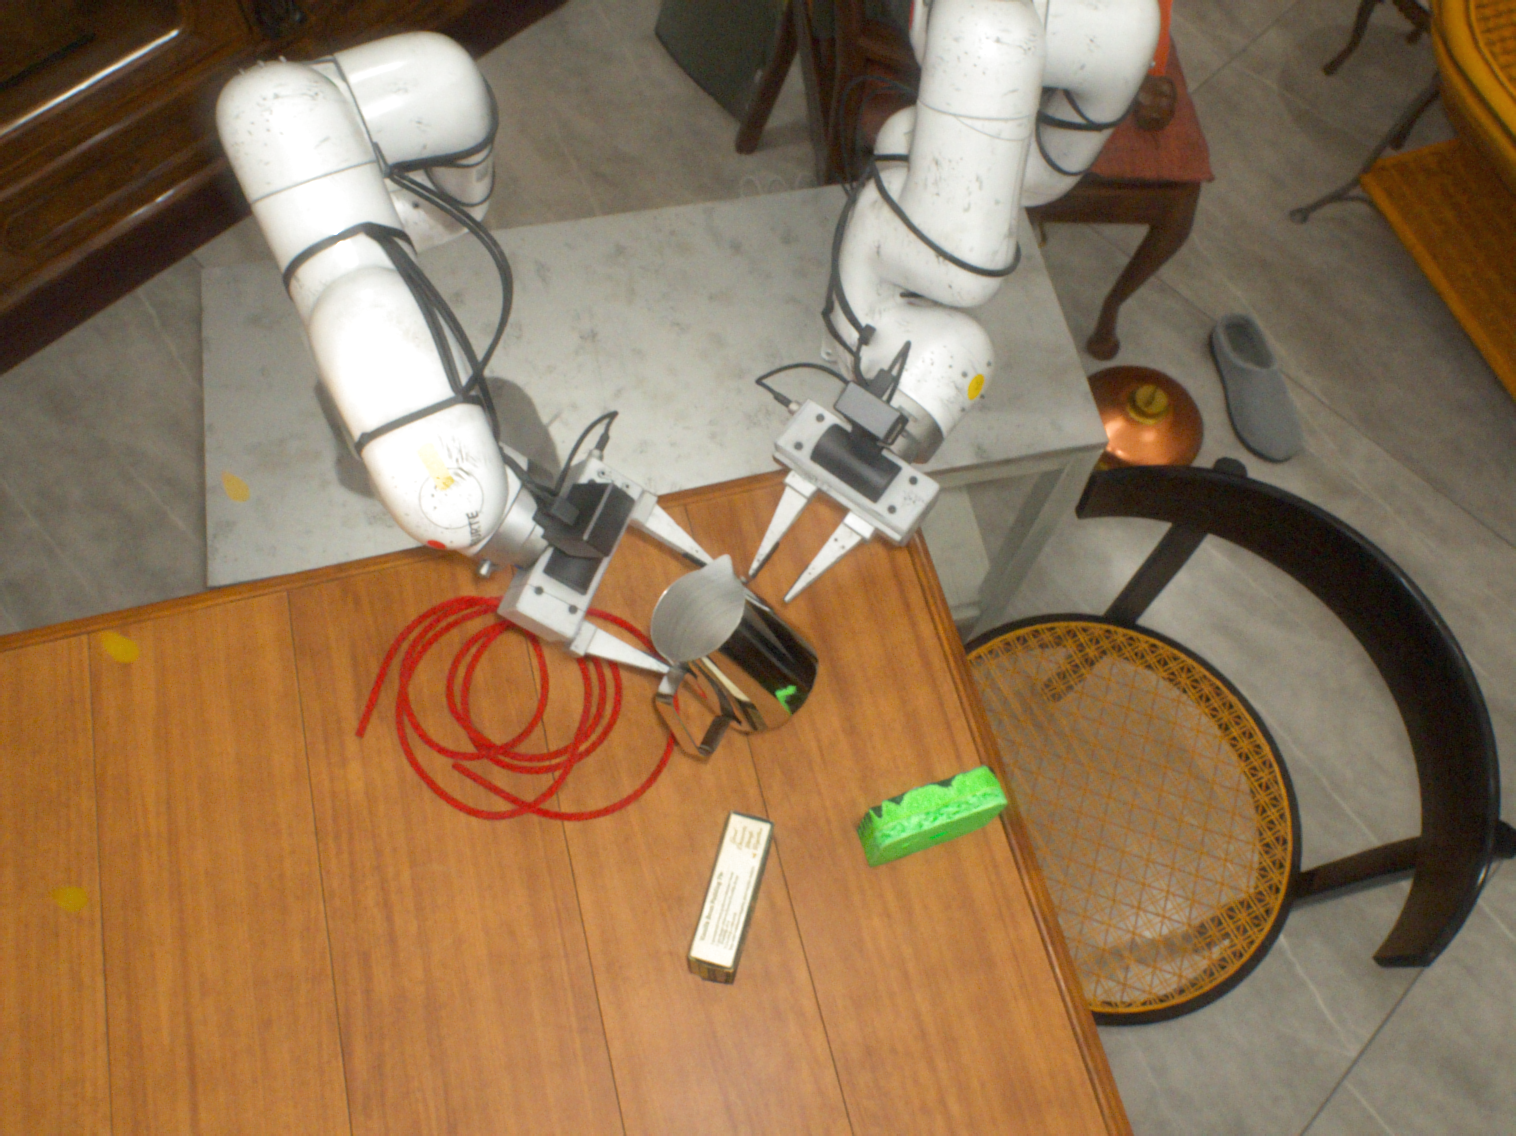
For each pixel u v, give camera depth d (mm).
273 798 957
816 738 993
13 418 1938
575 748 968
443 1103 872
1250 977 1658
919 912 940
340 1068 879
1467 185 2055
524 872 941
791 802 971
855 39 1433
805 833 961
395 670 1003
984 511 1934
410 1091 875
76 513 1875
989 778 880
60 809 947
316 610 1022
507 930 923
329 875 934
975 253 815
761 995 910
